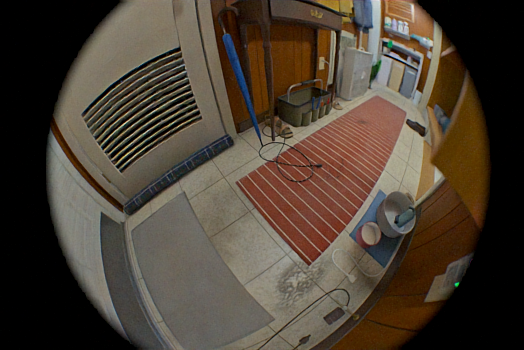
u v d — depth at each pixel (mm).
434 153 114
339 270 401
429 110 221
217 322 287
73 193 189
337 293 344
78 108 172
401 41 1037
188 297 343
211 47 484
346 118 989
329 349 155
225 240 514
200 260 452
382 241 432
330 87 1260
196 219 568
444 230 168
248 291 384
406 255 304
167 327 221
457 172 77
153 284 349
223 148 813
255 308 335
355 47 1057
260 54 667
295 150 791
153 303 287
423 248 230
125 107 393
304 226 527
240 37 511
